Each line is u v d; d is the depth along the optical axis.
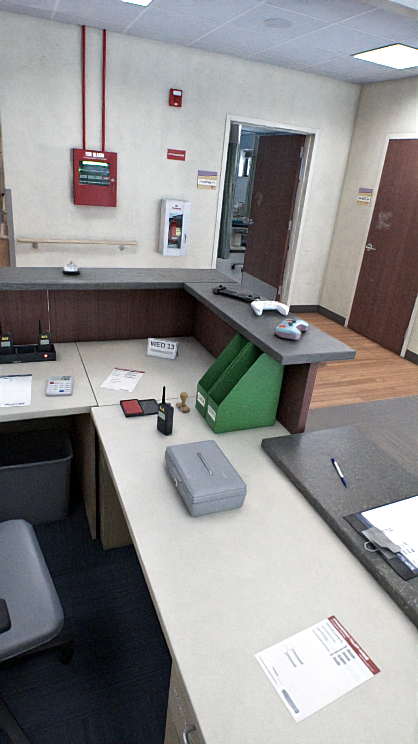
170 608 0.966
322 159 5.190
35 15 3.631
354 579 1.084
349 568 1.114
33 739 1.320
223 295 2.101
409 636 0.953
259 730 0.761
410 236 4.534
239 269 8.256
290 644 0.914
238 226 9.700
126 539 2.046
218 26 3.497
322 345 1.592
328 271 5.798
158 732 1.374
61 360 2.089
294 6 2.920
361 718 0.792
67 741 1.325
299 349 1.532
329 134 5.095
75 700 1.435
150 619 1.731
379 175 4.847
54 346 2.114
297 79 4.701
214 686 0.823
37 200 4.253
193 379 2.038
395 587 1.029
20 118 3.928
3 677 1.475
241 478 1.285
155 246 4.873
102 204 4.384
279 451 1.506
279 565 1.104
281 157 5.595
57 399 1.753
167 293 2.400
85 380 1.926
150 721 1.401
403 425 3.372
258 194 6.184
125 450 1.487
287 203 5.553
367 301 5.174
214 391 1.669
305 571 1.094
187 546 1.133
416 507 1.296
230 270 8.091
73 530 2.112
